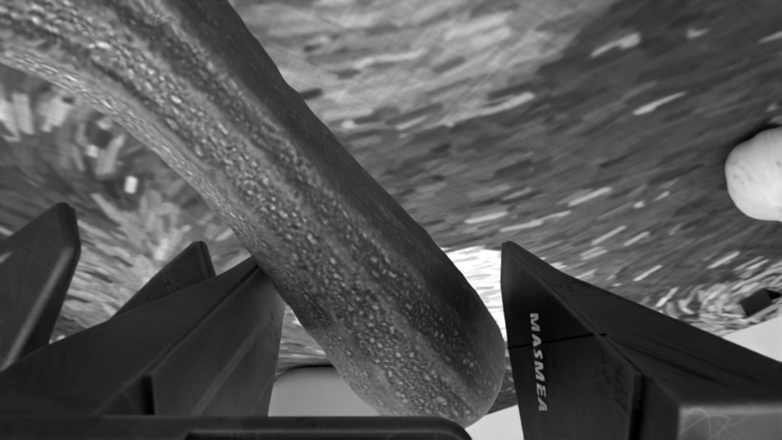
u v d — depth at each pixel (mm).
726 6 229
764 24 238
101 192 322
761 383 64
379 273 108
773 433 61
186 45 81
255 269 112
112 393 62
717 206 369
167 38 79
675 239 406
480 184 333
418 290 114
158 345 75
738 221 387
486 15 229
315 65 247
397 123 283
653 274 457
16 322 91
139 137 92
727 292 499
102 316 479
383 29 232
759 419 60
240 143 90
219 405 90
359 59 246
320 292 106
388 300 110
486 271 437
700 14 232
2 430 54
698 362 70
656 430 65
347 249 104
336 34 233
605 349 76
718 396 62
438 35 236
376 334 113
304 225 100
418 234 120
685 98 277
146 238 369
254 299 108
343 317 110
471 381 127
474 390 128
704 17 234
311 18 226
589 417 82
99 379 65
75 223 99
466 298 127
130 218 347
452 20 230
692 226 390
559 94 270
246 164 93
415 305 114
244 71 89
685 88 271
